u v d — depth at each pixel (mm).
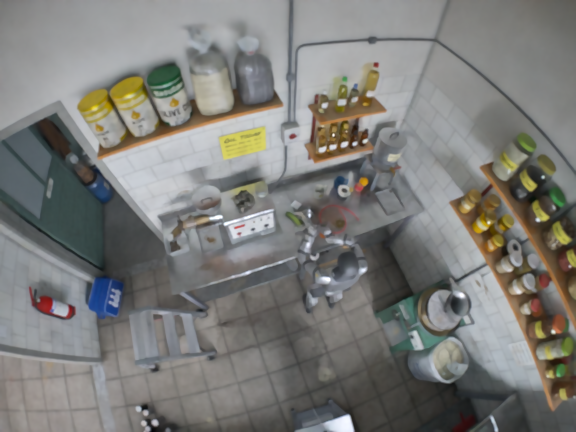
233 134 1577
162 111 1082
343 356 2261
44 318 1644
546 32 661
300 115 1627
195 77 1019
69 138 2809
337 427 1391
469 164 1464
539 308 954
